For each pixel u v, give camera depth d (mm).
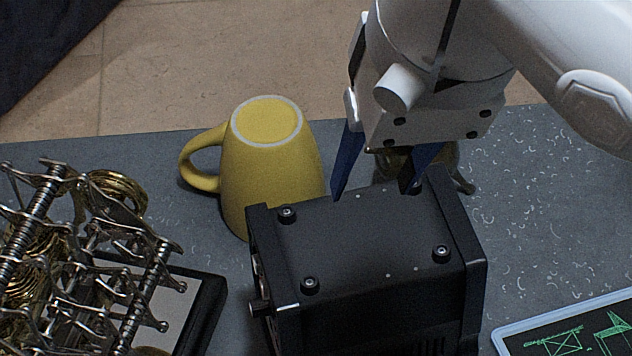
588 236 1062
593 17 478
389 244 899
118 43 2361
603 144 505
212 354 999
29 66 2250
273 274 879
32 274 904
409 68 578
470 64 560
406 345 939
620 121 487
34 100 2273
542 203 1086
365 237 904
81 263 865
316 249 898
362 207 921
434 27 543
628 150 499
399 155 1022
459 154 1043
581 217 1075
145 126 2224
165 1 2431
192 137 1146
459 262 887
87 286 990
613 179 1101
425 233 904
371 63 624
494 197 1092
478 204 1087
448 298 907
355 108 662
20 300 904
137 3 2430
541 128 1141
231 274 1048
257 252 896
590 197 1089
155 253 899
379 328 912
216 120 2229
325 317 883
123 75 2307
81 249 869
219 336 1009
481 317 930
